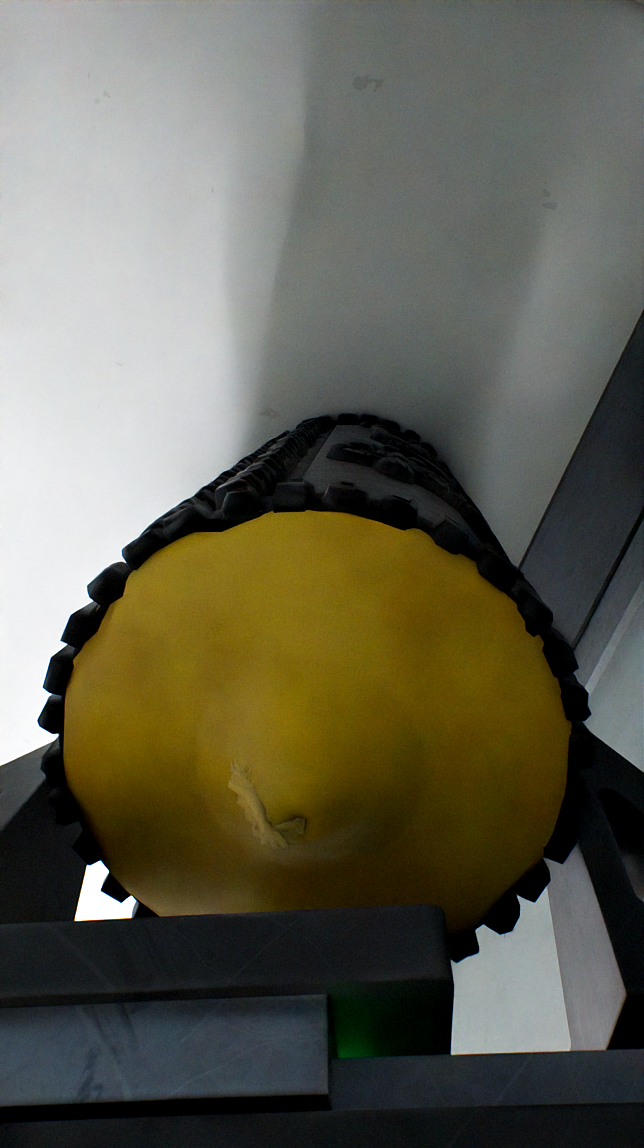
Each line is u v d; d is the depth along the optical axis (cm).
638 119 22.7
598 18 22.2
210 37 23.0
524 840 10.9
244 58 23.1
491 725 10.5
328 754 9.8
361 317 24.7
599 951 10.2
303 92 23.2
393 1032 7.9
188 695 10.7
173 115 23.6
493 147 23.2
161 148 23.9
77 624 10.7
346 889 11.3
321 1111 6.4
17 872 10.6
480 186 23.5
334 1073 7.3
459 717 10.5
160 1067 7.0
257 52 23.0
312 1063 6.9
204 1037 7.1
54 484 26.8
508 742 10.6
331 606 10.3
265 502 10.4
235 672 10.5
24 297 25.3
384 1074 7.3
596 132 22.9
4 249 25.0
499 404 25.0
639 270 23.7
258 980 7.2
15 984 7.4
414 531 10.0
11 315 25.5
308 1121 6.4
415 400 25.2
